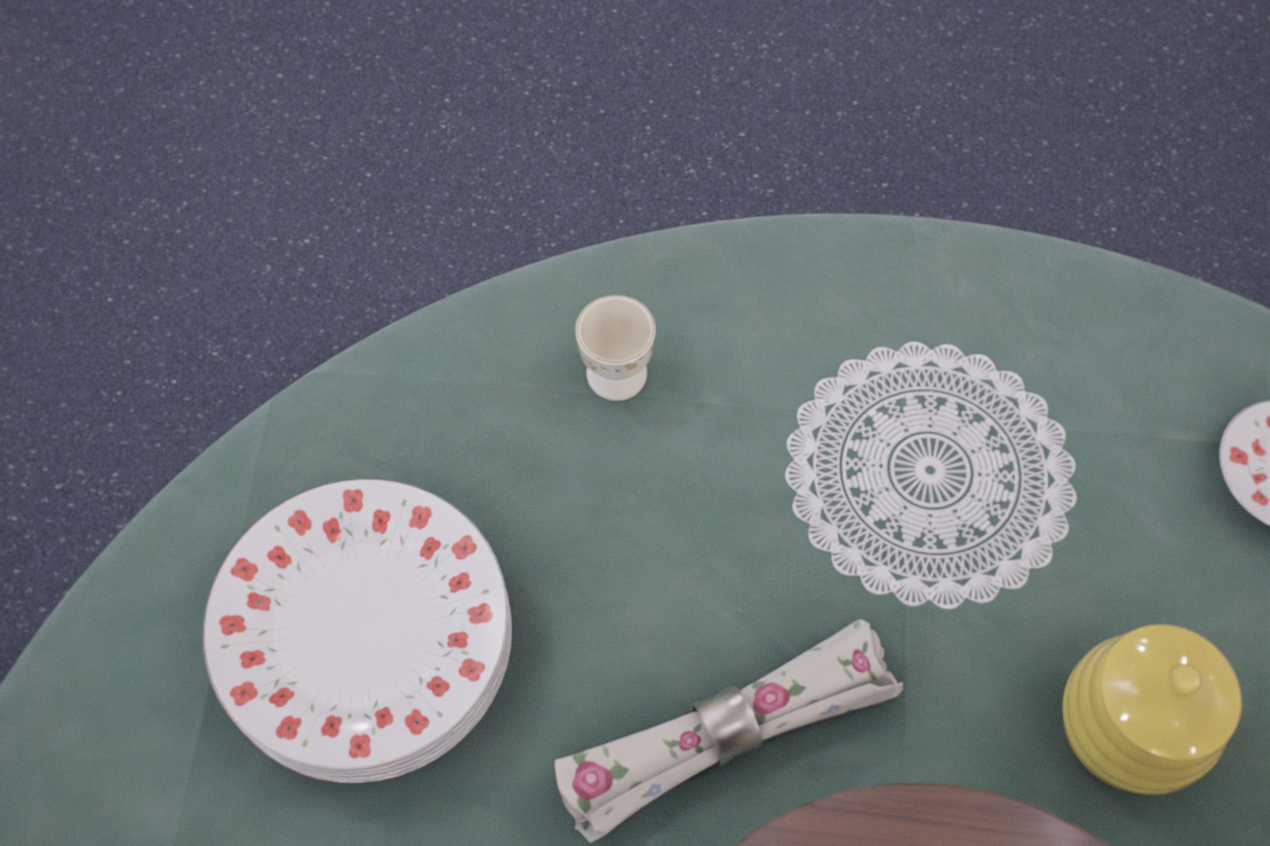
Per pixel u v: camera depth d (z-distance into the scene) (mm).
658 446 938
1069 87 1999
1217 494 923
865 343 969
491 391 955
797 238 1003
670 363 963
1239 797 844
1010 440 939
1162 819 839
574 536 913
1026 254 997
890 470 930
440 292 1867
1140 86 1999
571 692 871
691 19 2050
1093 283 988
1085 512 918
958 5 2059
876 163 1948
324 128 1974
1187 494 923
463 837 836
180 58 2024
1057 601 894
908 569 901
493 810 842
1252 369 960
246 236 1903
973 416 946
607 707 867
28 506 1746
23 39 2038
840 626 888
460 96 1995
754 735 829
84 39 2038
